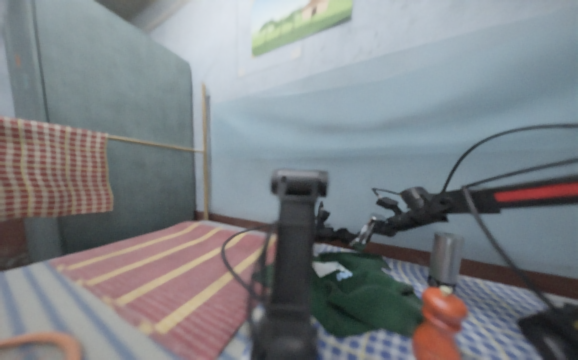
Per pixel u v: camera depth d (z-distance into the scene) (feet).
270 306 0.608
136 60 2.651
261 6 2.609
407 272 1.629
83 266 1.564
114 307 1.114
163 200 3.185
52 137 1.689
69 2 2.043
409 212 1.379
